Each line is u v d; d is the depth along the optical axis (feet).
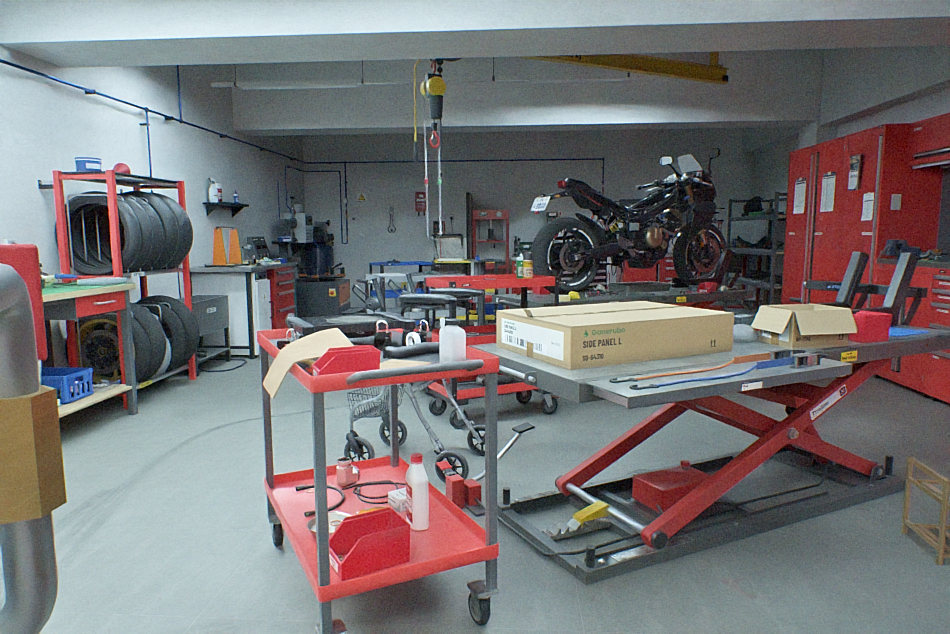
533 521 8.875
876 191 17.181
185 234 16.593
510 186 31.299
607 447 9.704
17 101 13.613
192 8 12.694
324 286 27.433
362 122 23.655
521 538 8.213
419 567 5.951
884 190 17.031
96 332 14.753
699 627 6.472
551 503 9.279
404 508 7.365
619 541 7.984
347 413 14.279
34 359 0.870
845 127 22.008
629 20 12.156
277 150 28.414
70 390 12.700
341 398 15.588
